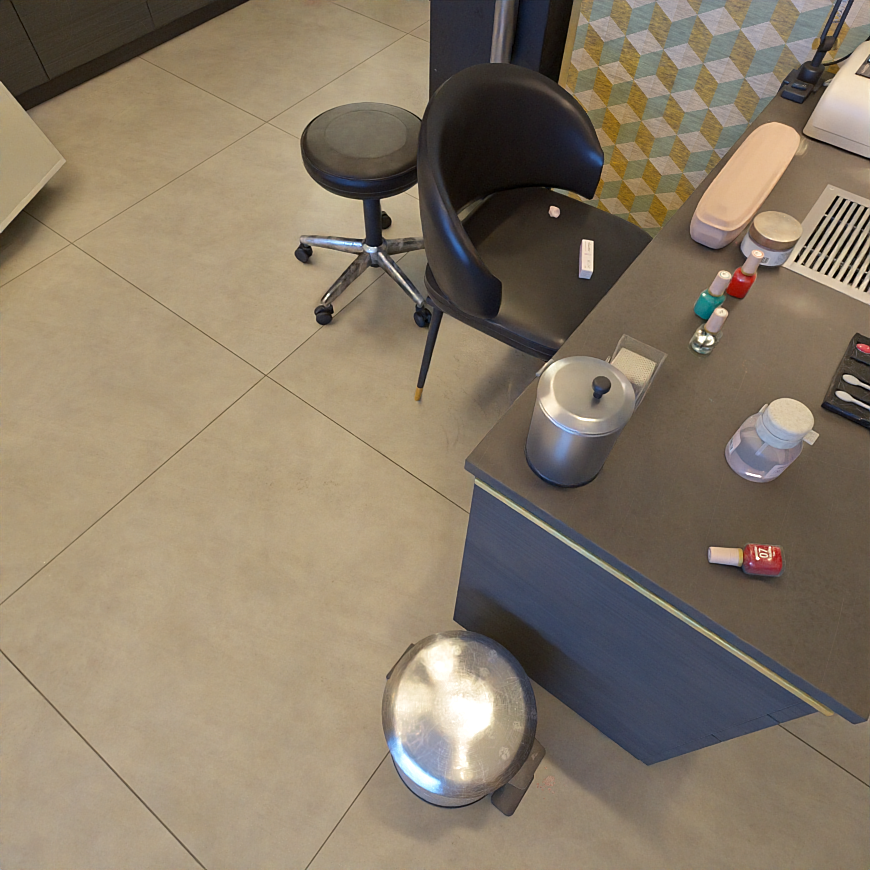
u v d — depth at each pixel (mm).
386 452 1686
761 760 1304
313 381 1809
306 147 1612
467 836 1223
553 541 826
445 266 1237
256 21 2922
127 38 2623
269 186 2281
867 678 662
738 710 828
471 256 1184
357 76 2687
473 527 960
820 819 1250
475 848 1213
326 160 1578
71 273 2025
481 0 1647
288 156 2379
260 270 2049
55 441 1686
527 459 789
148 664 1383
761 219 977
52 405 1748
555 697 1361
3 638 1408
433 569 1512
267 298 1982
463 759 953
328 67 2721
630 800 1261
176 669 1379
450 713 980
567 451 708
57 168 2118
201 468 1649
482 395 1793
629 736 1179
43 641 1406
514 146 1441
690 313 939
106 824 1224
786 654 674
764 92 1420
